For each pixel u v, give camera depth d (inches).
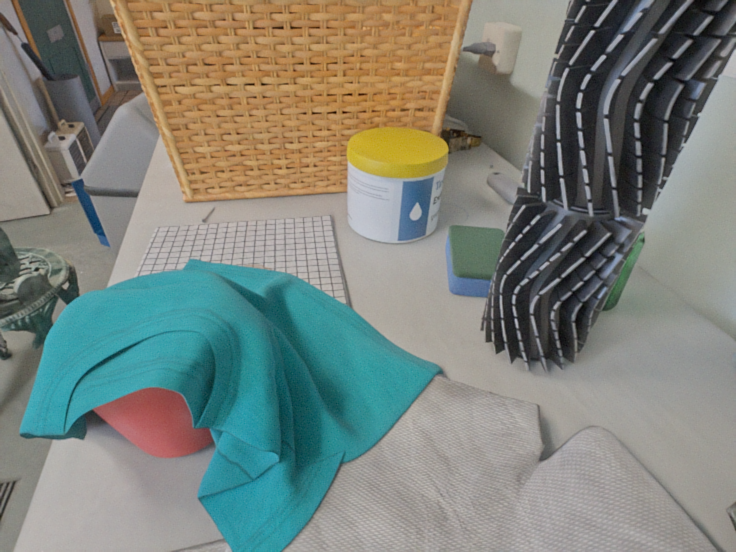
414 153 19.23
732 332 17.88
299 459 11.55
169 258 19.09
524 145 29.89
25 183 85.32
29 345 61.72
